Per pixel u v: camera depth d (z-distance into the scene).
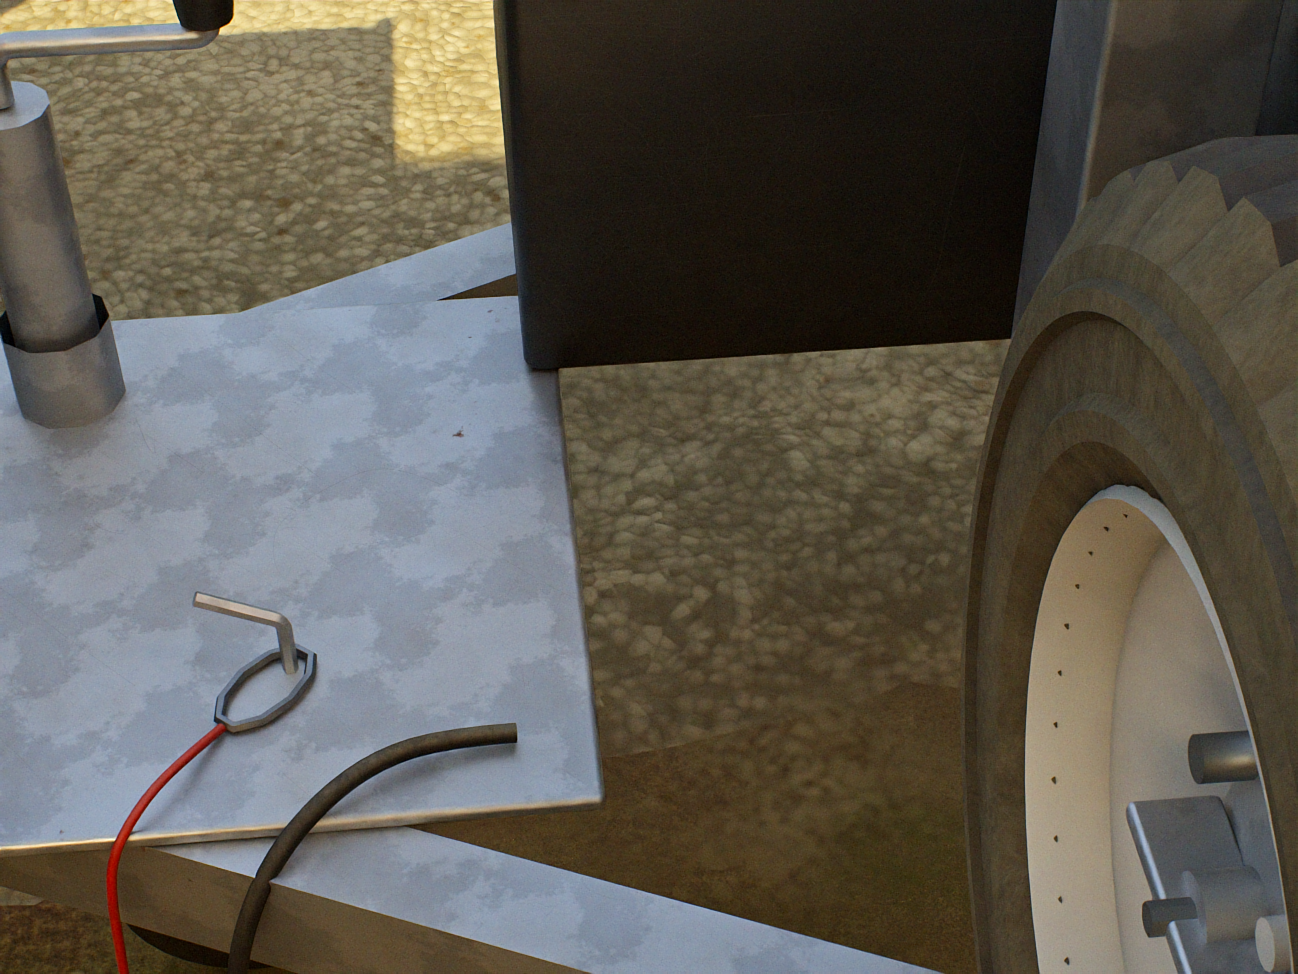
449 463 1.213
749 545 1.950
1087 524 0.724
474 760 1.053
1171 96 0.992
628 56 1.133
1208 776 0.680
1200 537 0.576
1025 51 1.156
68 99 2.491
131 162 2.397
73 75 2.529
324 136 2.435
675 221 1.206
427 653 1.105
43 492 1.195
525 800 1.035
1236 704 0.719
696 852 1.693
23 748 1.059
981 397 2.106
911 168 1.199
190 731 1.067
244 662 1.101
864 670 1.836
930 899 1.660
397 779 1.044
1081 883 0.807
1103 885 0.806
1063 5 1.030
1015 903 0.827
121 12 2.635
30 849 1.017
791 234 1.221
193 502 1.189
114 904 1.032
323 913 1.014
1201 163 0.621
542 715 1.075
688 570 1.926
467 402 1.251
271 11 2.637
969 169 1.203
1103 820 0.807
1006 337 1.289
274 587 1.140
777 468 2.029
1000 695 0.819
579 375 2.130
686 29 1.125
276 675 1.094
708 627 1.873
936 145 1.190
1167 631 0.742
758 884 1.670
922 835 1.706
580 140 1.164
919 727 1.788
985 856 0.864
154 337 1.296
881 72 1.155
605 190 1.188
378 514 1.182
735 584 1.913
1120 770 0.795
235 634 1.115
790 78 1.152
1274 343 0.542
